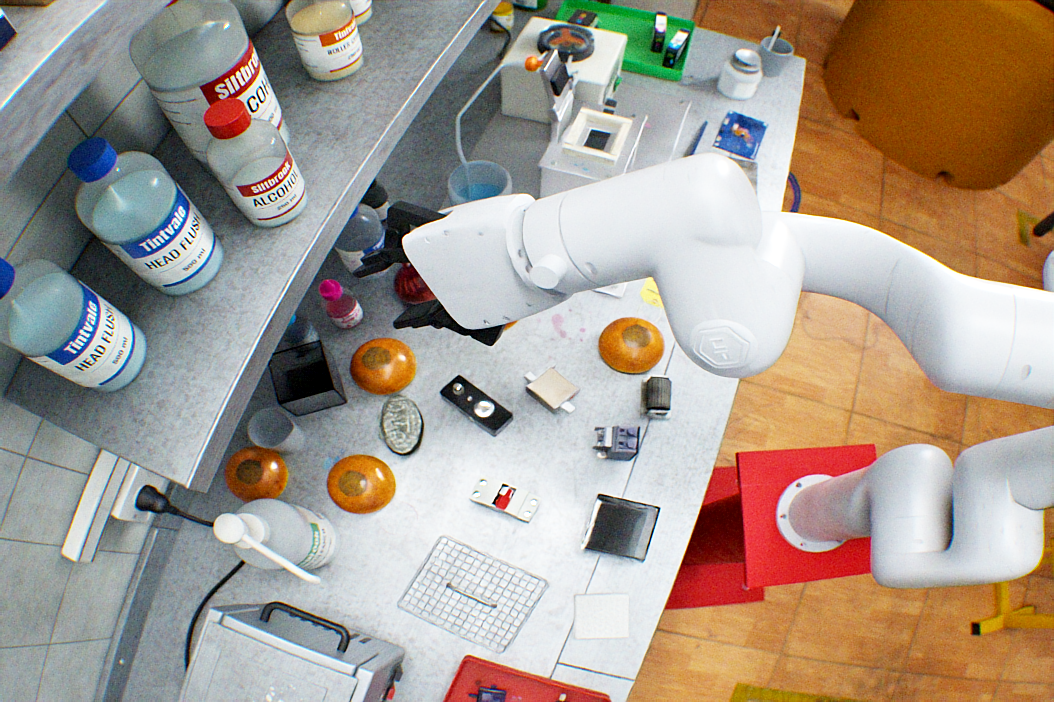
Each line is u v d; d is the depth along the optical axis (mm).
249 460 833
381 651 698
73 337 379
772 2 2545
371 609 806
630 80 1151
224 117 403
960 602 1624
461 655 788
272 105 499
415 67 595
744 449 1794
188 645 762
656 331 925
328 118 568
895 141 2123
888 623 1606
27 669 521
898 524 600
